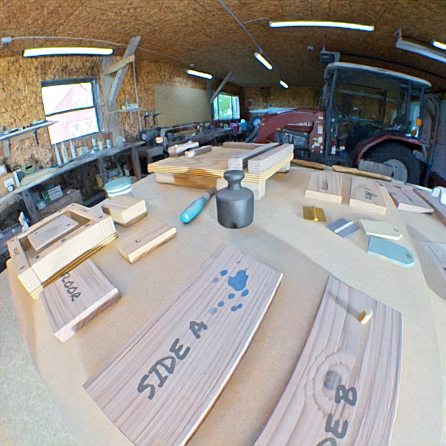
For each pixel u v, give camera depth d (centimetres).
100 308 20.8
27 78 126.4
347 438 7.8
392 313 16.4
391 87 221.5
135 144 268.4
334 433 8.4
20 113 136.8
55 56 146.4
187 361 14.9
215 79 554.6
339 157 264.8
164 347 16.0
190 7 137.2
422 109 175.7
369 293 21.5
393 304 19.2
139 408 10.9
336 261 27.5
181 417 10.7
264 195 49.9
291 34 211.1
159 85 347.5
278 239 33.3
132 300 23.1
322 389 11.7
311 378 12.8
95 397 11.0
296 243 32.1
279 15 157.2
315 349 15.0
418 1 51.8
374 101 609.8
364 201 40.9
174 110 413.7
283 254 29.9
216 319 18.8
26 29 69.9
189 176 55.5
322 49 252.6
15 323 18.3
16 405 8.8
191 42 244.1
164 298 23.5
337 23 131.7
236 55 331.2
